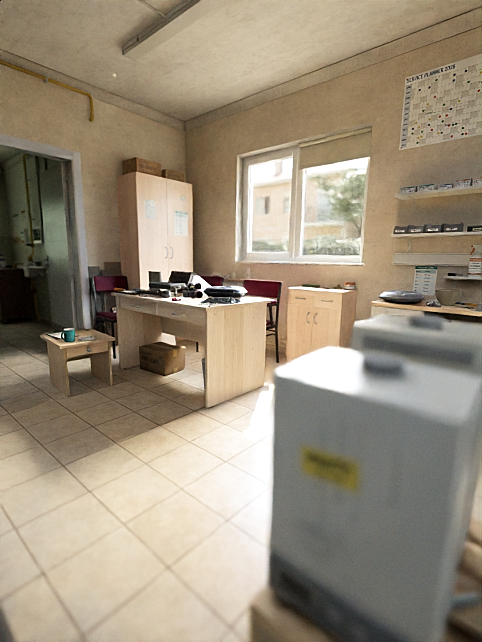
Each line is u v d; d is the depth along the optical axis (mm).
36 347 4086
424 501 637
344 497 746
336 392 724
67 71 3341
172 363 3208
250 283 3718
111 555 1251
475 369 917
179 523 1408
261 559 1244
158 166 4025
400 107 2895
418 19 2547
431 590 651
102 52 3022
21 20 2628
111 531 1362
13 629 998
